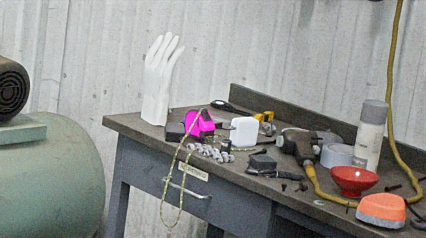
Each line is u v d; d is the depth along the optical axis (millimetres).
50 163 4063
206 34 3997
